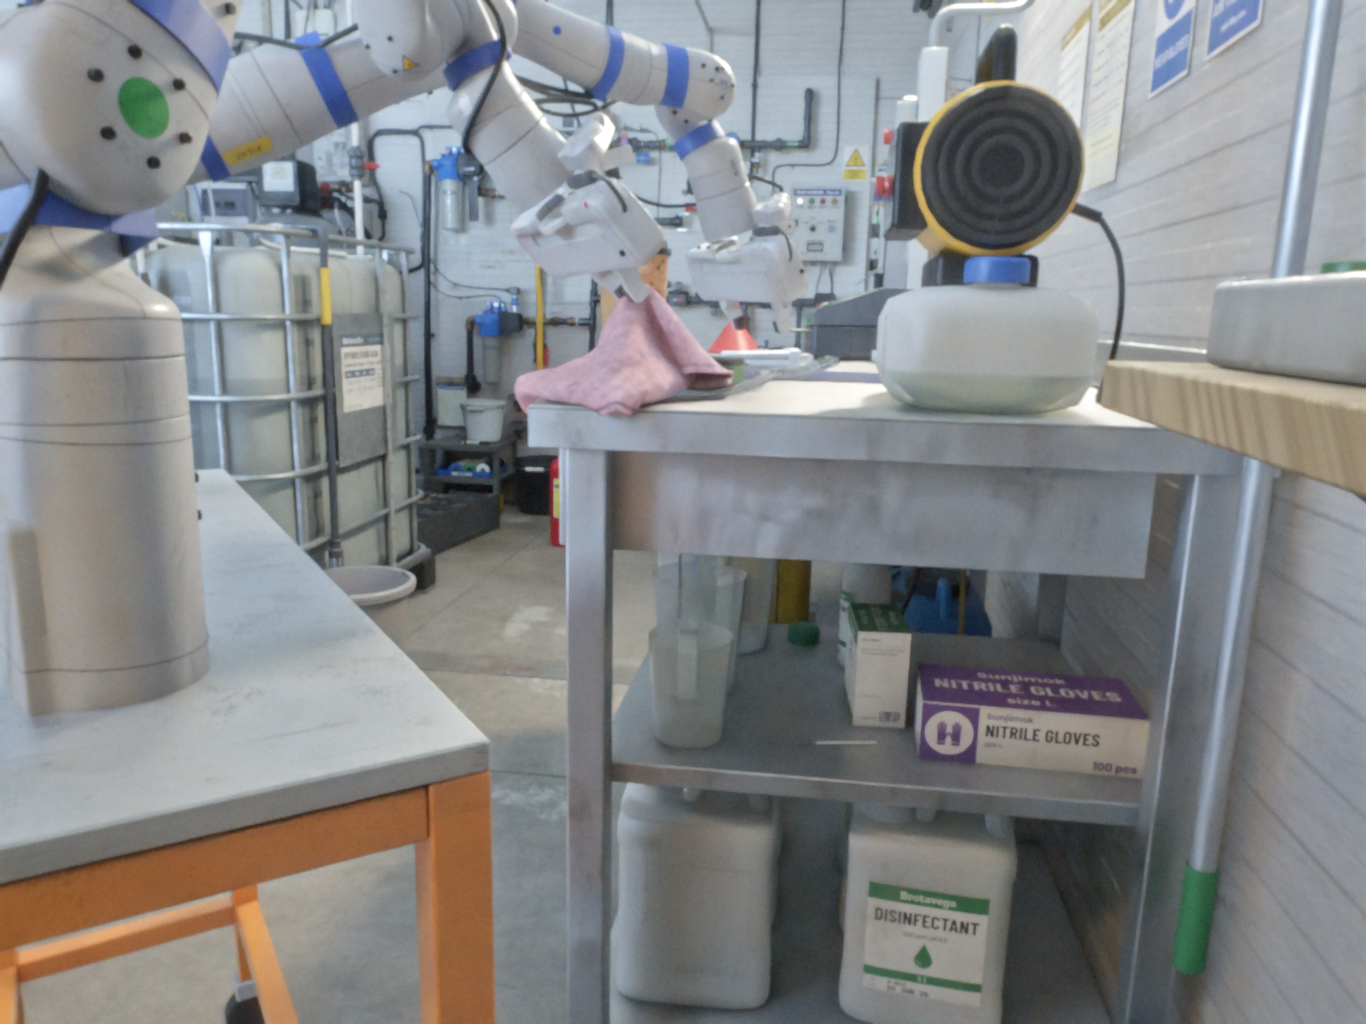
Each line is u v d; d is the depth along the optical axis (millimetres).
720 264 1293
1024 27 2246
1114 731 1032
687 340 987
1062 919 1348
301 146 959
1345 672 763
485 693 2536
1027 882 1435
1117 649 1334
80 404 464
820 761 1061
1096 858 1382
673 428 909
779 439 898
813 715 1182
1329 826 775
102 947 1206
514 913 1619
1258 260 955
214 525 900
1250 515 816
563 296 4755
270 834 422
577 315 4764
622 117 4552
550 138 883
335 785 432
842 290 4569
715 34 4466
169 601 507
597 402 895
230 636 604
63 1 427
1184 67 1181
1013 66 922
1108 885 1322
